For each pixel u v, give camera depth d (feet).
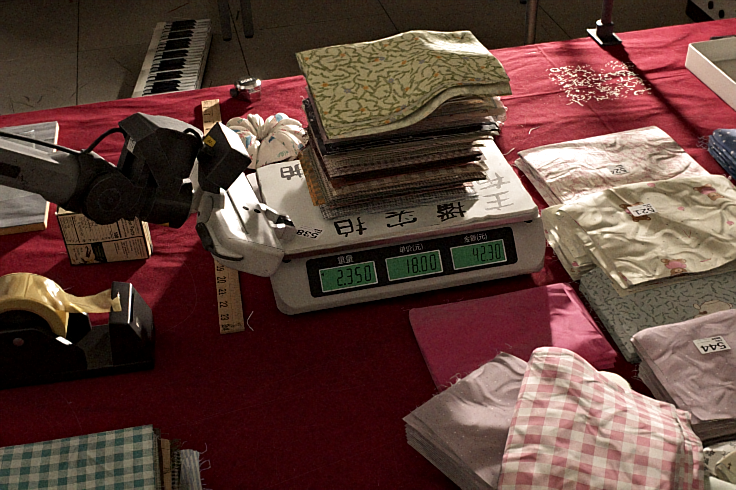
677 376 3.435
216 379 3.689
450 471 3.070
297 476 3.299
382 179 3.942
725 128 5.083
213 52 11.821
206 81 11.202
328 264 3.927
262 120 5.120
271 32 12.246
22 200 4.651
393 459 3.346
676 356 3.509
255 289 4.121
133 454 2.984
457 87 3.671
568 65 5.727
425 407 3.169
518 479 2.818
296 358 3.770
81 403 3.609
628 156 4.814
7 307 3.505
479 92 3.676
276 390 3.632
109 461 2.965
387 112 3.723
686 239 4.060
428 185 3.986
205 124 5.255
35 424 3.530
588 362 3.626
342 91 3.818
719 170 4.759
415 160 3.887
